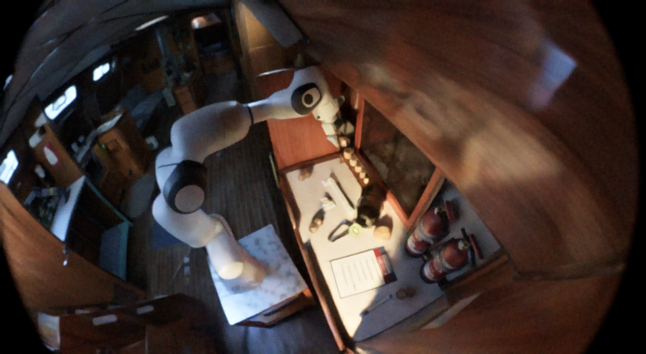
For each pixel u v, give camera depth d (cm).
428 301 59.1
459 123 18.1
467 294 33.8
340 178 102.6
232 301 77.9
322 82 59.8
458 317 22.6
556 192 8.0
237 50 405.6
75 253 66.8
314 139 100.9
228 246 59.1
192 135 37.0
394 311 58.8
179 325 88.2
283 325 124.9
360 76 41.4
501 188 16.4
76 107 148.1
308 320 127.5
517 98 8.4
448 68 13.7
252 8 45.0
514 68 7.2
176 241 172.7
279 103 58.6
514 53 6.5
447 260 48.8
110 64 214.7
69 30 26.3
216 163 249.2
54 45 24.4
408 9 12.2
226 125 41.3
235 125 43.0
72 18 19.4
